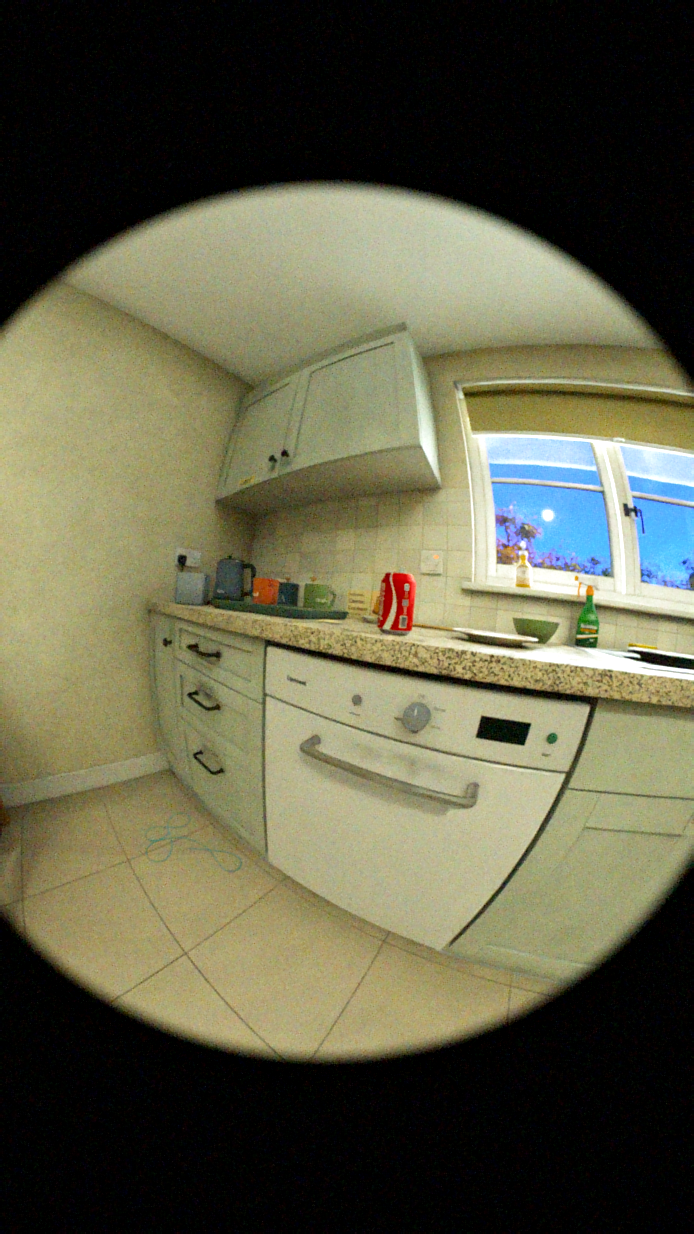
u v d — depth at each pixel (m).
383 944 0.331
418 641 0.373
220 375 0.988
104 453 0.663
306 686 0.473
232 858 0.634
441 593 0.889
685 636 0.300
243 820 0.641
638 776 0.139
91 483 0.659
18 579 0.475
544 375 0.515
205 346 0.781
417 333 0.685
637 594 0.511
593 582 0.494
